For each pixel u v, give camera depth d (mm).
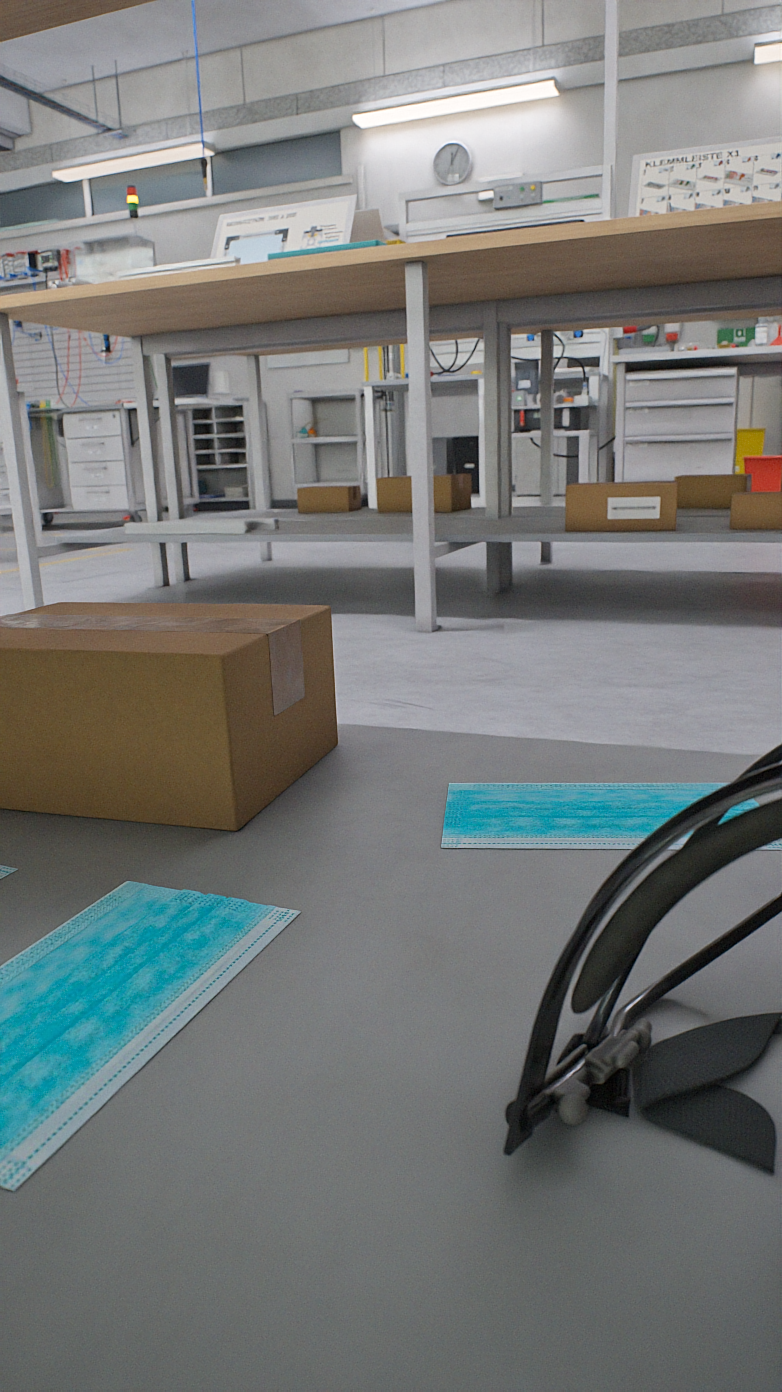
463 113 6655
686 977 337
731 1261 226
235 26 6762
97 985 356
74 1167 266
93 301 2338
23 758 535
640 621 2254
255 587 3099
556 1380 198
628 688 1636
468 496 3263
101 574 3640
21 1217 248
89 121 7212
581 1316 213
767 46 5705
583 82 6298
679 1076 287
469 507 3280
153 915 411
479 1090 293
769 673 1705
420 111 6605
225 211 7492
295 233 2672
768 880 426
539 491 6572
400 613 2489
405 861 461
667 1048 306
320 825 510
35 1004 345
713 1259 227
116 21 6591
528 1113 259
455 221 5085
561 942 380
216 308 2532
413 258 1980
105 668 502
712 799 255
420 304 2024
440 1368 202
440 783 568
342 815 523
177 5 6399
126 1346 210
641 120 6256
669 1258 228
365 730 683
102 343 6159
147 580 3396
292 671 566
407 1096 291
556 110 6430
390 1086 296
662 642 2006
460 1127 277
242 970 368
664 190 2297
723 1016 326
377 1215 245
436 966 366
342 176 7066
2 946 392
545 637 2103
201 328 2902
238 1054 315
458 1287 223
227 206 7475
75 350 6312
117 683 502
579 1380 198
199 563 3895
